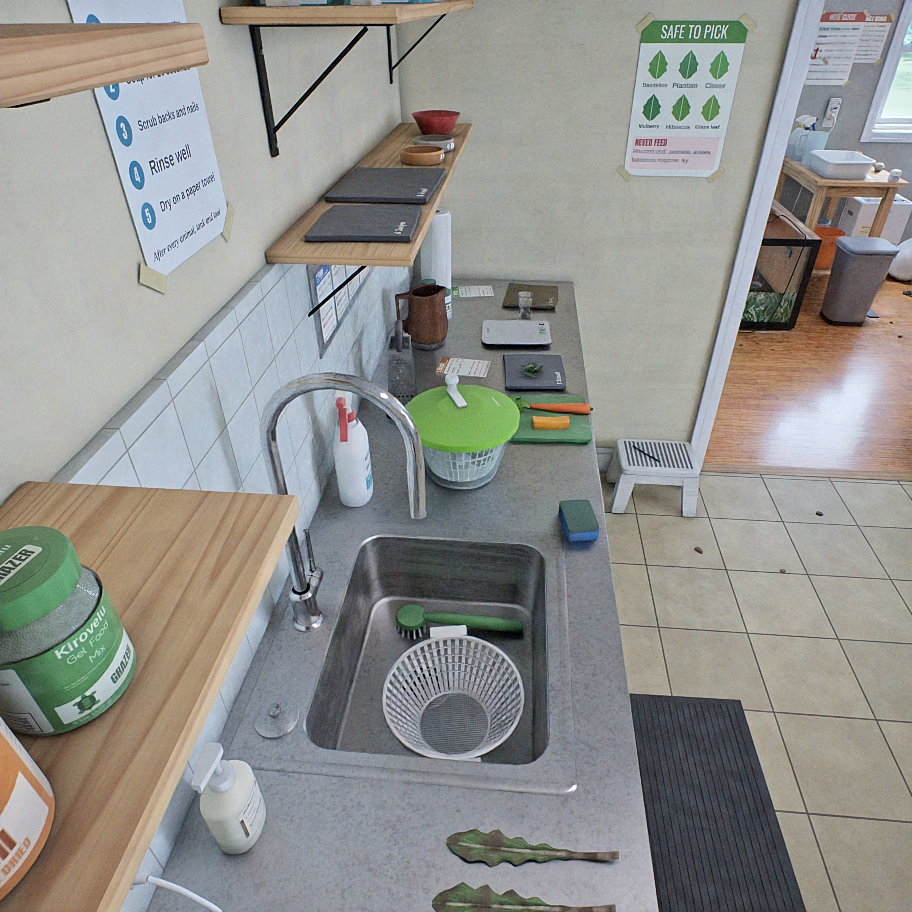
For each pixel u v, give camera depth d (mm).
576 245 2411
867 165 3997
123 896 322
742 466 3016
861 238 4152
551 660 1066
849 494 2849
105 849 326
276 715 963
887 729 1939
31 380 579
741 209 2285
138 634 435
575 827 854
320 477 1407
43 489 564
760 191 2229
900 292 4768
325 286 1351
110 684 382
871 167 4350
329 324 1392
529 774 910
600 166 2244
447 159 1691
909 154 4706
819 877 1615
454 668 1256
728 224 2319
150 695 397
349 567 1242
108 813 340
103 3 647
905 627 2251
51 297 598
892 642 2199
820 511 2757
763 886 1595
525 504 1396
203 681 405
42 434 595
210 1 866
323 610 1155
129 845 327
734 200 2270
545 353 1983
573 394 1779
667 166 2223
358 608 1276
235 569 484
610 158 2226
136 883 676
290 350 1183
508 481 1463
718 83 2067
